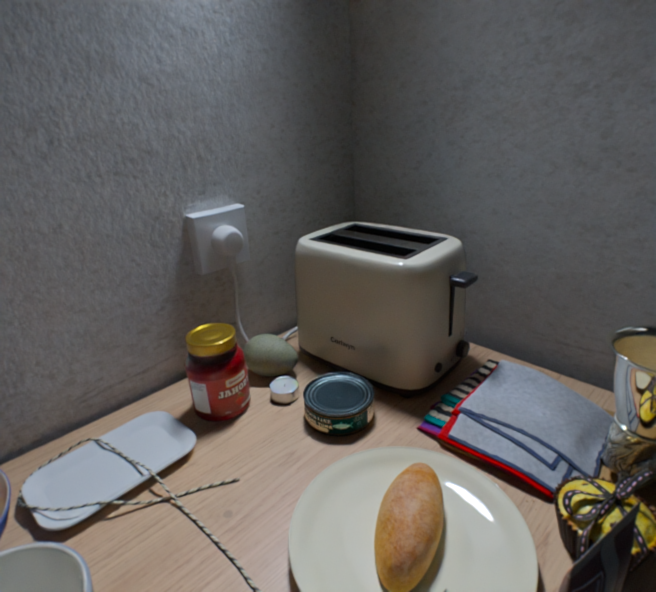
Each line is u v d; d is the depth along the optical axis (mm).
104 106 492
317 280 594
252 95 616
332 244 589
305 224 745
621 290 545
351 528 393
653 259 511
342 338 596
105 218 522
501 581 340
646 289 525
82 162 491
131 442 512
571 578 196
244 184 642
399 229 641
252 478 460
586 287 573
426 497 374
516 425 464
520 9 528
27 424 519
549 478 423
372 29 677
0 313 472
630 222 516
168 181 563
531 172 577
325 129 723
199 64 554
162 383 630
